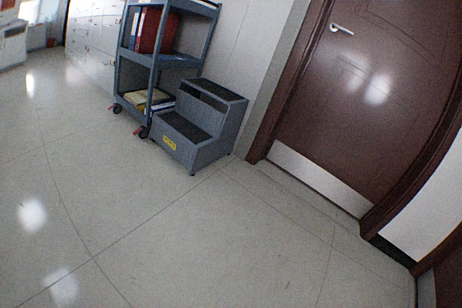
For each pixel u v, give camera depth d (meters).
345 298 0.556
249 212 0.877
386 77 0.684
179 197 0.822
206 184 0.945
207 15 0.858
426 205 0.603
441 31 0.318
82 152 0.806
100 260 0.463
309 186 1.183
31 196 0.477
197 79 1.048
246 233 0.770
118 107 1.167
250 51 0.943
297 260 0.709
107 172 0.779
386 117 0.754
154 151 1.019
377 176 0.881
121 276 0.453
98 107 1.194
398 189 0.768
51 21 2.282
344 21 0.696
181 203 0.798
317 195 1.153
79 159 0.763
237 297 0.521
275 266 0.664
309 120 1.035
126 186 0.762
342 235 0.899
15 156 0.546
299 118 1.070
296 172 1.205
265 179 1.128
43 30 2.119
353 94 0.830
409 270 0.689
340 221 0.997
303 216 0.954
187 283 0.520
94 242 0.503
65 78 1.444
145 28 0.865
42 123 0.825
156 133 0.999
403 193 0.697
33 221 0.411
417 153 0.683
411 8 0.397
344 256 0.771
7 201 0.372
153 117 0.973
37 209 0.458
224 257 0.647
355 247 0.838
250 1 0.814
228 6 0.889
